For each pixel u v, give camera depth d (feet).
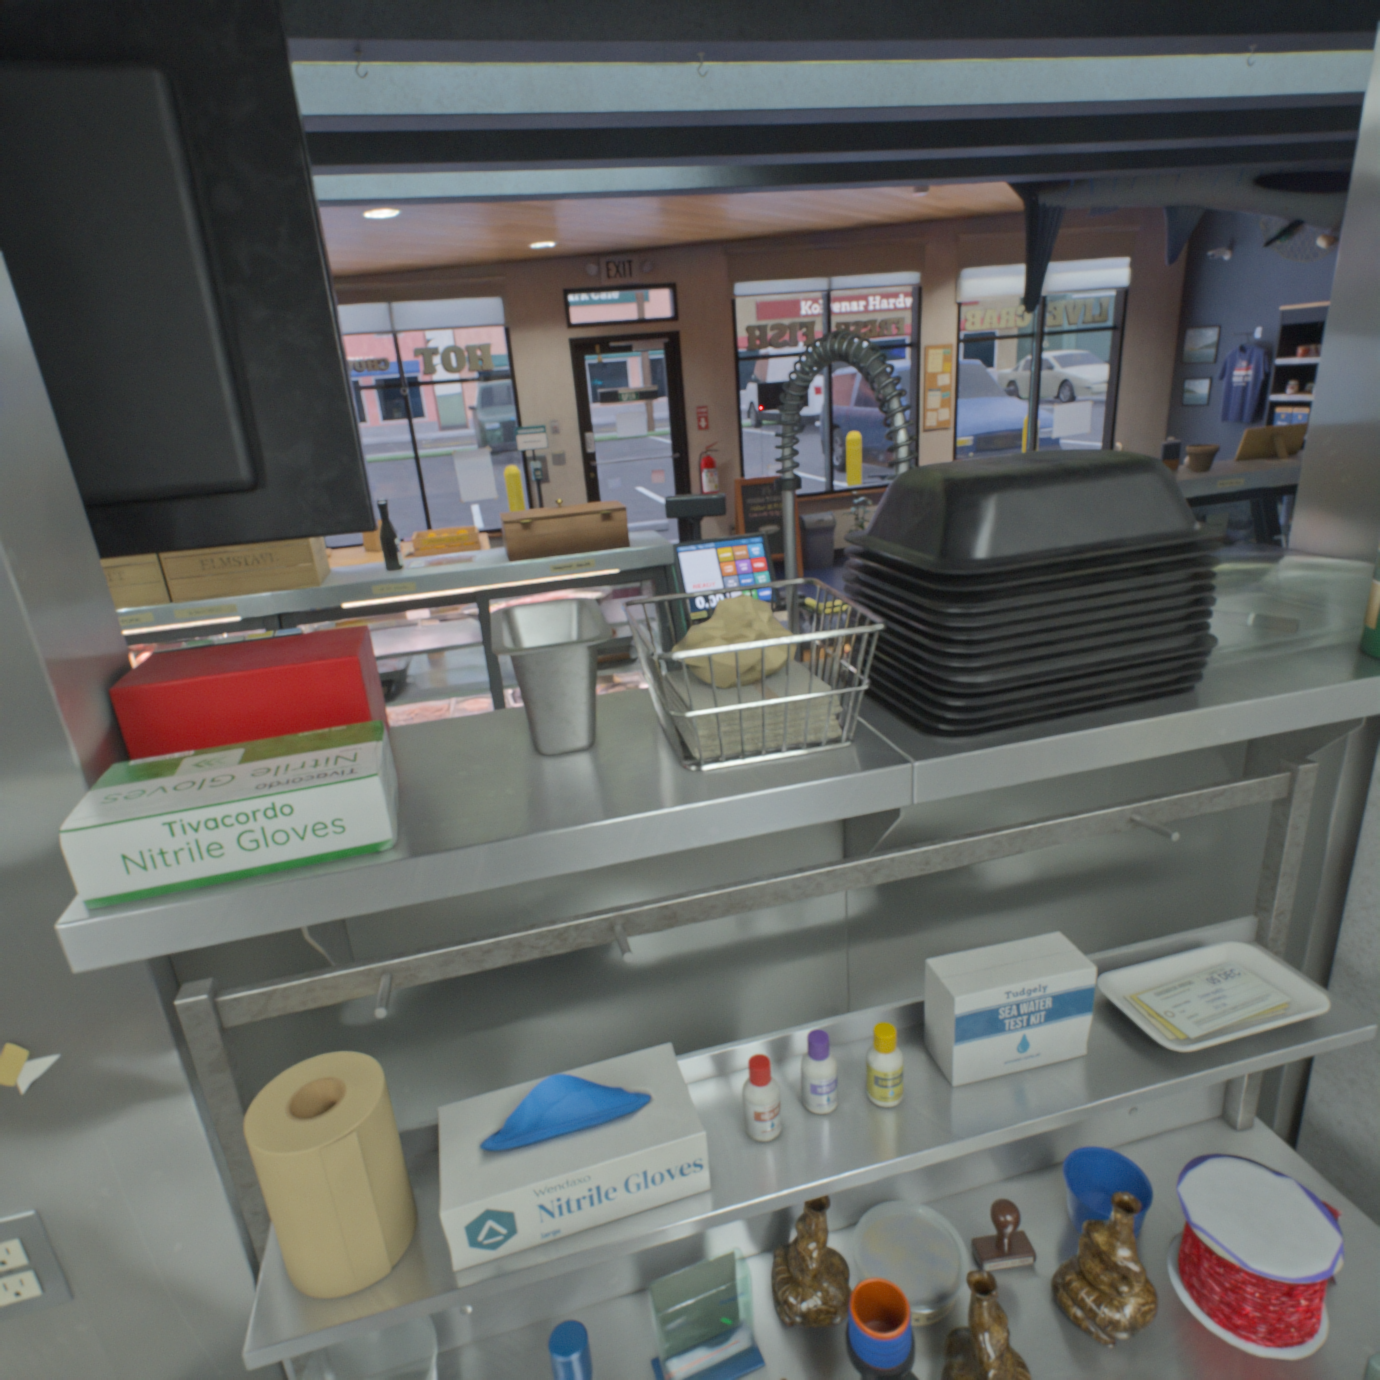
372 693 2.749
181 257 2.690
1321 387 3.450
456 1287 2.319
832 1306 2.950
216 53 2.677
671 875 2.982
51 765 2.261
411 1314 2.300
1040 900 3.438
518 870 2.284
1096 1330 2.907
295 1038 2.822
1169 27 5.287
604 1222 2.453
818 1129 2.696
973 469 2.651
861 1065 2.924
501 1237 2.363
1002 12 5.027
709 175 8.507
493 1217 2.334
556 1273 2.382
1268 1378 2.792
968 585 2.448
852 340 3.717
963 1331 2.821
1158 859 3.525
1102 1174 3.388
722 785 2.445
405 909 2.776
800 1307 2.967
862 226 24.519
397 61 4.657
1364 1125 3.862
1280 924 3.298
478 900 2.830
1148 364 28.711
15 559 2.131
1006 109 6.596
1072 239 26.711
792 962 3.229
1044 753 2.594
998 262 26.362
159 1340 2.895
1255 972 3.187
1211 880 3.636
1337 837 3.730
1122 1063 2.856
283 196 2.785
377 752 2.302
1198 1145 3.580
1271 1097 4.190
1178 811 3.023
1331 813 3.691
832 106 6.168
